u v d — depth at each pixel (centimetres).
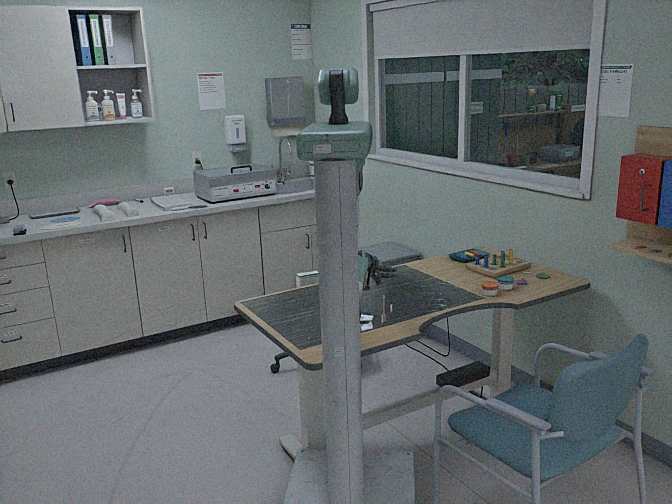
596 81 275.1
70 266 377.4
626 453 288.7
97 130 423.7
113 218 385.7
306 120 501.1
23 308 369.4
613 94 270.0
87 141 422.2
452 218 377.9
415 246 415.8
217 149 469.3
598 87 274.9
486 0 328.3
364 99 435.9
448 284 293.2
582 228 296.6
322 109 491.6
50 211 410.3
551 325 324.1
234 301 438.6
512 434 227.1
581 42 283.3
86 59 384.5
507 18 318.2
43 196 415.9
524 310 339.0
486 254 328.9
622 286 283.1
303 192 448.4
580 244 299.2
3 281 360.6
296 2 474.1
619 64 265.1
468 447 297.6
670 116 250.1
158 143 446.3
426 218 400.1
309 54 489.0
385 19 406.5
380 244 429.9
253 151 484.3
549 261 317.7
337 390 192.0
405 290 287.5
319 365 220.9
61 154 415.9
